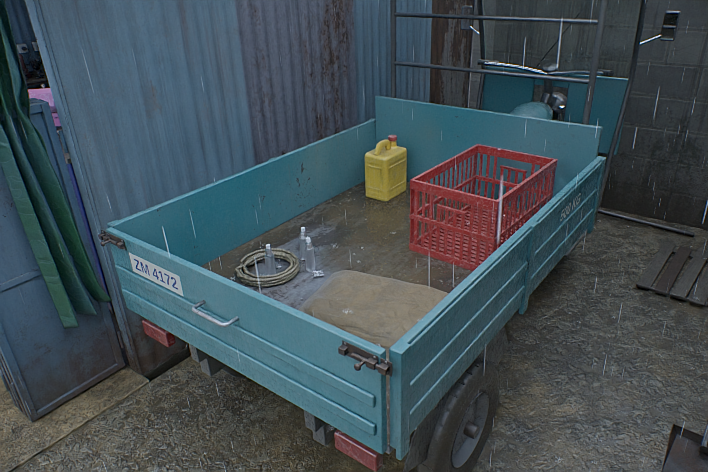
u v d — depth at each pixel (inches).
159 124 88.72
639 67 136.69
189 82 90.95
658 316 109.93
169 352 102.82
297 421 88.64
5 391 96.57
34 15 72.46
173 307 67.26
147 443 85.72
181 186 95.40
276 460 81.93
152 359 99.84
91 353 95.00
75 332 91.54
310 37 110.70
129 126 84.50
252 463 81.63
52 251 83.87
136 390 96.23
